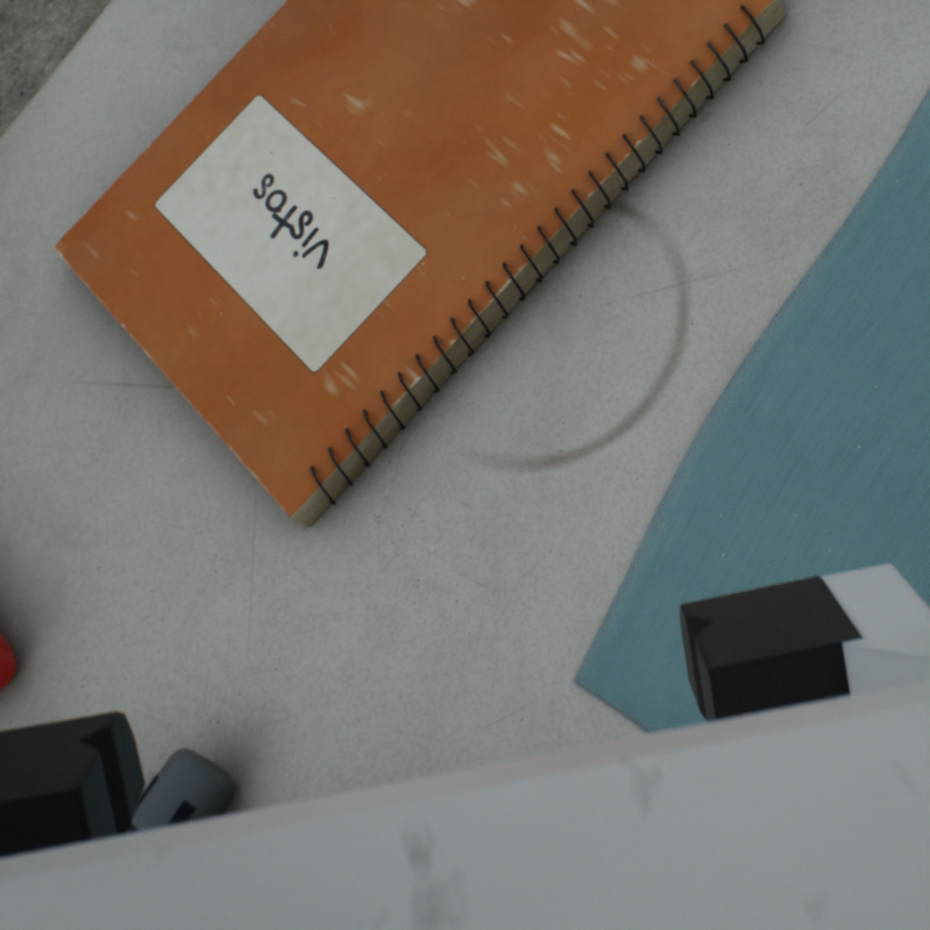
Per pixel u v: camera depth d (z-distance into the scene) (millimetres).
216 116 672
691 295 586
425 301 608
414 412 604
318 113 656
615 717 540
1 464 659
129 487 635
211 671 595
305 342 619
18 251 697
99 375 659
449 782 84
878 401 549
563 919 69
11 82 1833
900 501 534
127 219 668
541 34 634
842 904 67
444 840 77
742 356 571
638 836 75
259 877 77
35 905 77
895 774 76
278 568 601
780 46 611
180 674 599
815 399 556
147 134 697
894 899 67
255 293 634
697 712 531
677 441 568
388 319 610
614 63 618
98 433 649
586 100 616
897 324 556
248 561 606
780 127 598
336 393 606
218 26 705
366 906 73
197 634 602
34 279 688
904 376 549
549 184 608
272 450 606
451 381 605
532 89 626
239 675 591
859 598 128
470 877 74
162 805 558
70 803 117
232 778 577
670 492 561
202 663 597
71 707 609
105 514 634
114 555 626
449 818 79
